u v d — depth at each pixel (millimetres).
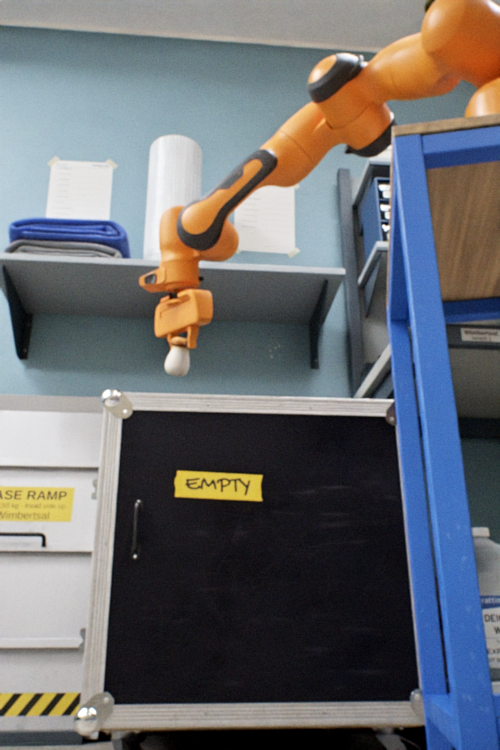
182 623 1144
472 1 1008
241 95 2547
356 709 1118
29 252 1890
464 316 1143
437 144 775
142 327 2145
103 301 2056
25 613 1702
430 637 962
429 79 1158
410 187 758
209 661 1126
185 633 1139
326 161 2466
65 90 2478
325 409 1314
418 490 1042
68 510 1841
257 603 1168
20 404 1975
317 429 1299
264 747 1482
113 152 2392
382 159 2128
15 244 1903
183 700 1100
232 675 1121
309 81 1325
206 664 1124
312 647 1149
